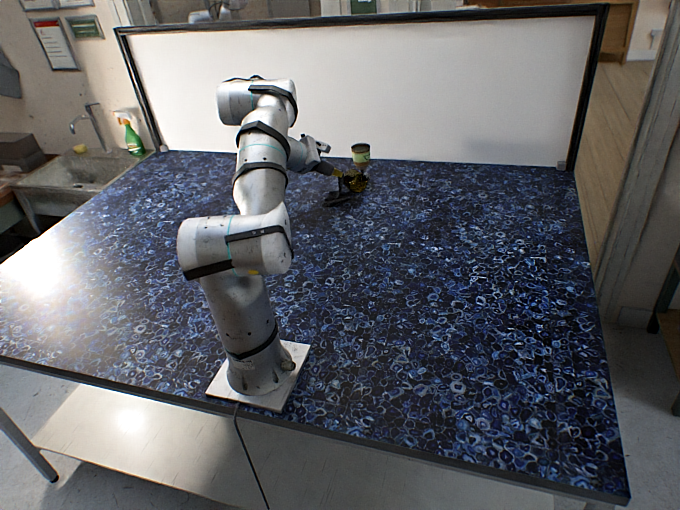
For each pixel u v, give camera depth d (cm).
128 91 228.3
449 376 107.4
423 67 174.1
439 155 192.8
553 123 172.1
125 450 173.5
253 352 100.7
